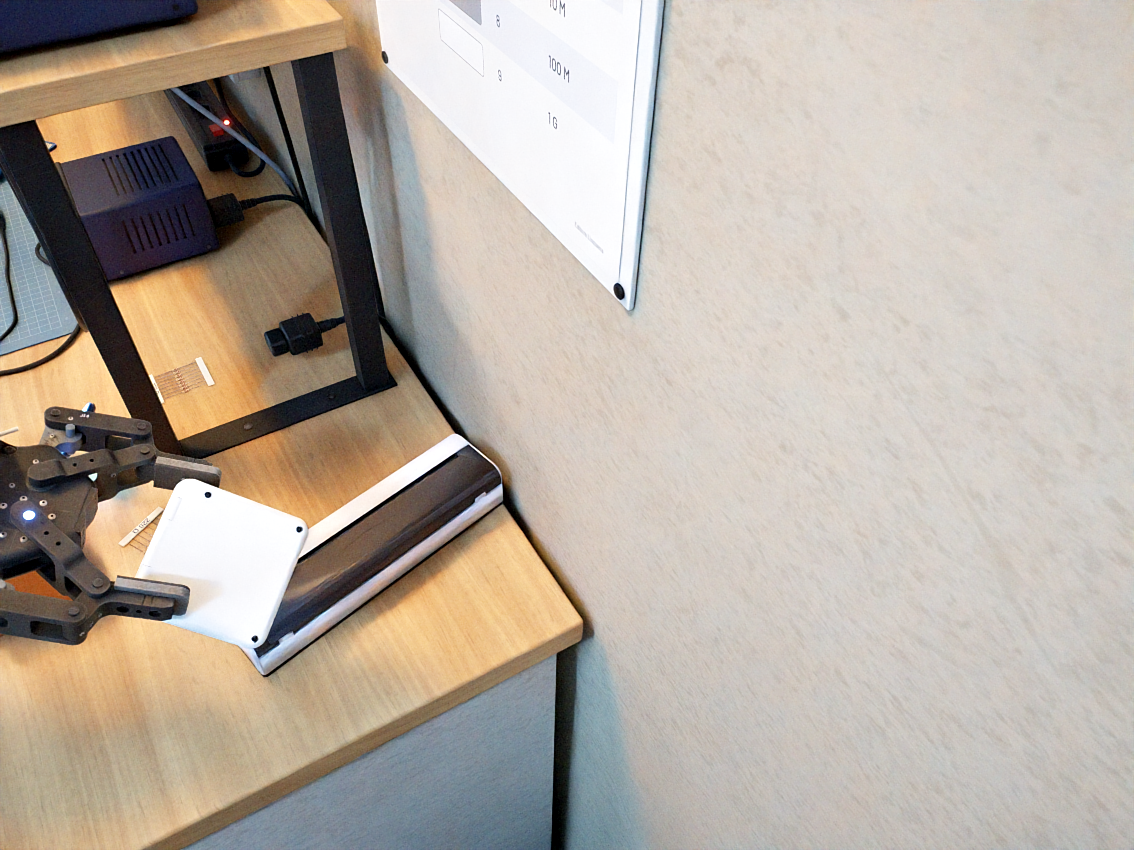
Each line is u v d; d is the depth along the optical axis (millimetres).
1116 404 234
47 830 562
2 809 571
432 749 708
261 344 884
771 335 357
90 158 951
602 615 671
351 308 760
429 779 743
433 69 553
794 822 507
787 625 431
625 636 643
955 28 235
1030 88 223
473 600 686
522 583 697
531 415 646
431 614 677
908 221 273
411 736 673
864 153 279
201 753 599
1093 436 244
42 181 563
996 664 311
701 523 472
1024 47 220
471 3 472
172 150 965
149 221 918
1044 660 290
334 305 927
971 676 325
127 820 568
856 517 352
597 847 984
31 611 436
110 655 648
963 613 317
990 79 231
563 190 459
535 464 679
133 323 902
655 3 336
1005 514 282
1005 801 334
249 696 628
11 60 542
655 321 435
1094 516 253
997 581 296
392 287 864
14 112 525
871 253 292
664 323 428
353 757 624
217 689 631
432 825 816
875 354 308
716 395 411
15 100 522
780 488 392
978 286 259
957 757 351
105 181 920
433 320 780
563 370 561
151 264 950
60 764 592
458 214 624
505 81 471
